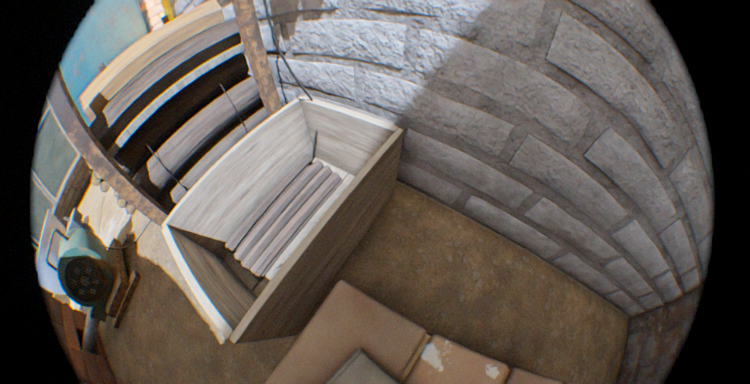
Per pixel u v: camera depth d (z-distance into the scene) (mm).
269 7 268
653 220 112
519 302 348
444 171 400
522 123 233
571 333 280
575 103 155
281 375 144
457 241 433
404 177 490
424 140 370
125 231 406
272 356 297
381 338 170
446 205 481
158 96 215
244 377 262
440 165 394
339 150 462
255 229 383
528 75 177
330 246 285
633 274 186
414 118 345
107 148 142
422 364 156
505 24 146
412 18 205
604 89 109
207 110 341
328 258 301
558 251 344
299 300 271
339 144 443
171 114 275
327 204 470
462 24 178
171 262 378
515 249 417
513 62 178
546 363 256
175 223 247
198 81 300
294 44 333
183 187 345
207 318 319
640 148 101
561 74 146
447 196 451
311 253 238
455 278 389
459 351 160
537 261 396
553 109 184
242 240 393
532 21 122
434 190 462
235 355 286
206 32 225
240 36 297
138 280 322
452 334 327
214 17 234
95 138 98
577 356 239
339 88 378
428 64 251
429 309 357
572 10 74
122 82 131
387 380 136
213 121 354
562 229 298
